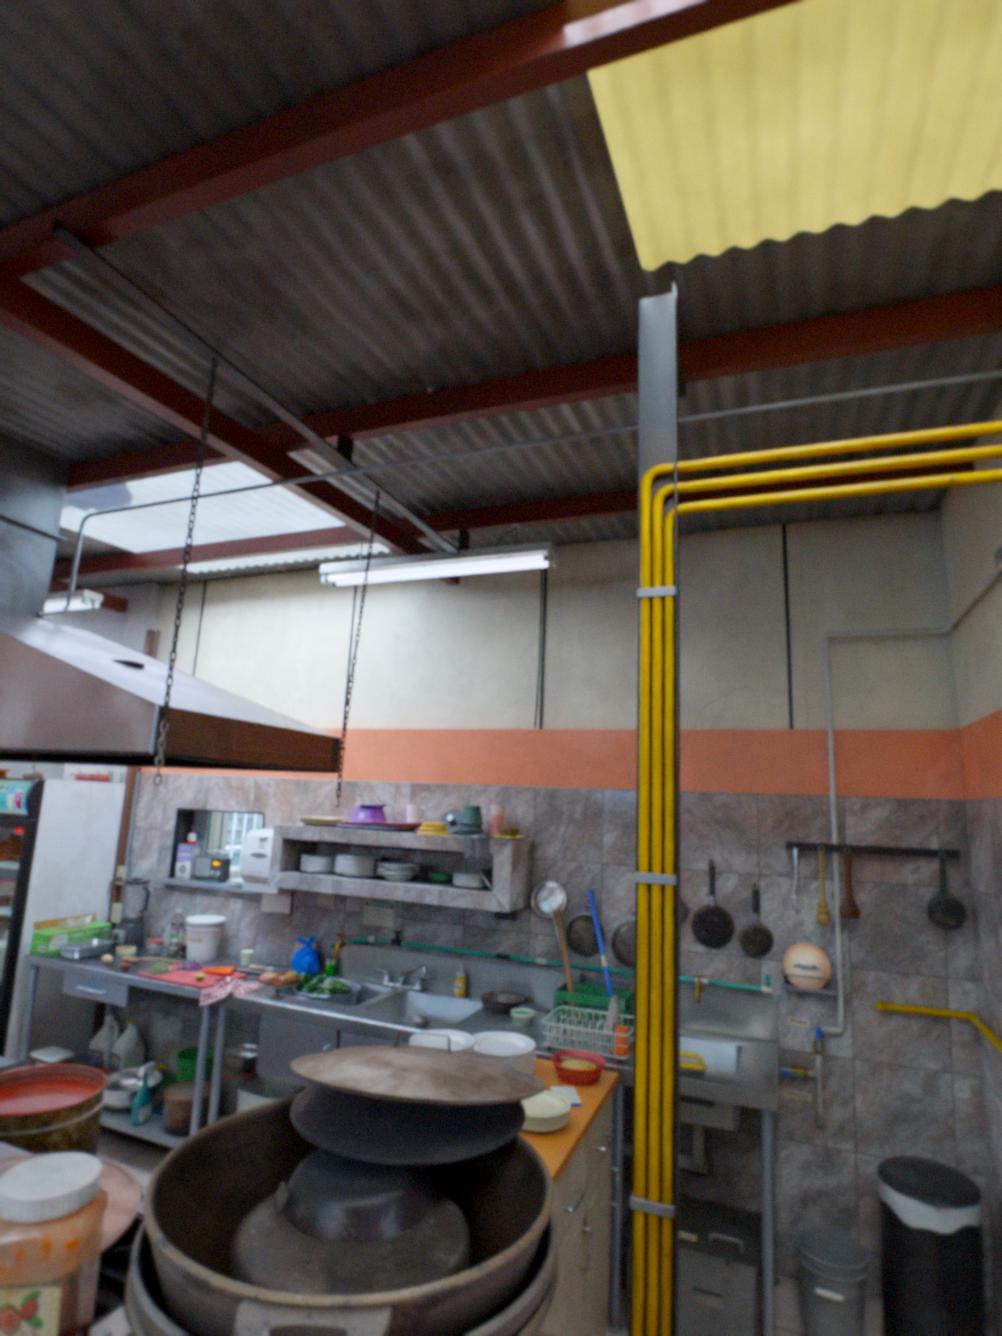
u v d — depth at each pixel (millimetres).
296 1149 1313
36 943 3778
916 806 2910
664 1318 1238
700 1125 2803
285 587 4475
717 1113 2521
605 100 1280
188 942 3889
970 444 2568
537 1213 1090
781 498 1449
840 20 1122
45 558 2820
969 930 2757
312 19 1148
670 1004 1340
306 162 1304
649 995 1377
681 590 3521
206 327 2011
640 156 1411
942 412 2347
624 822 3344
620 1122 2557
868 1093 2774
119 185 1463
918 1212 2327
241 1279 960
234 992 3262
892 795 2958
